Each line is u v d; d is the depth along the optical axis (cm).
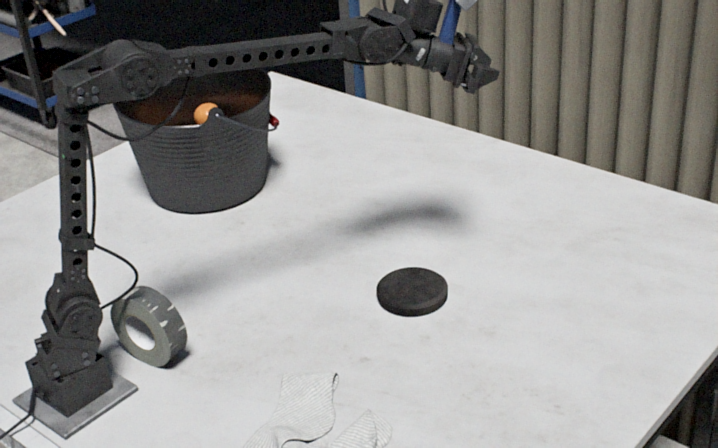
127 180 225.7
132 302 163.0
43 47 535.6
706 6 199.5
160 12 572.2
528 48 234.0
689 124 213.3
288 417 155.9
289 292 185.1
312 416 155.8
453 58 165.3
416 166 223.4
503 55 239.6
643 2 209.5
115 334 177.3
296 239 200.5
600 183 212.3
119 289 189.1
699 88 208.9
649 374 160.1
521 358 165.3
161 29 548.5
